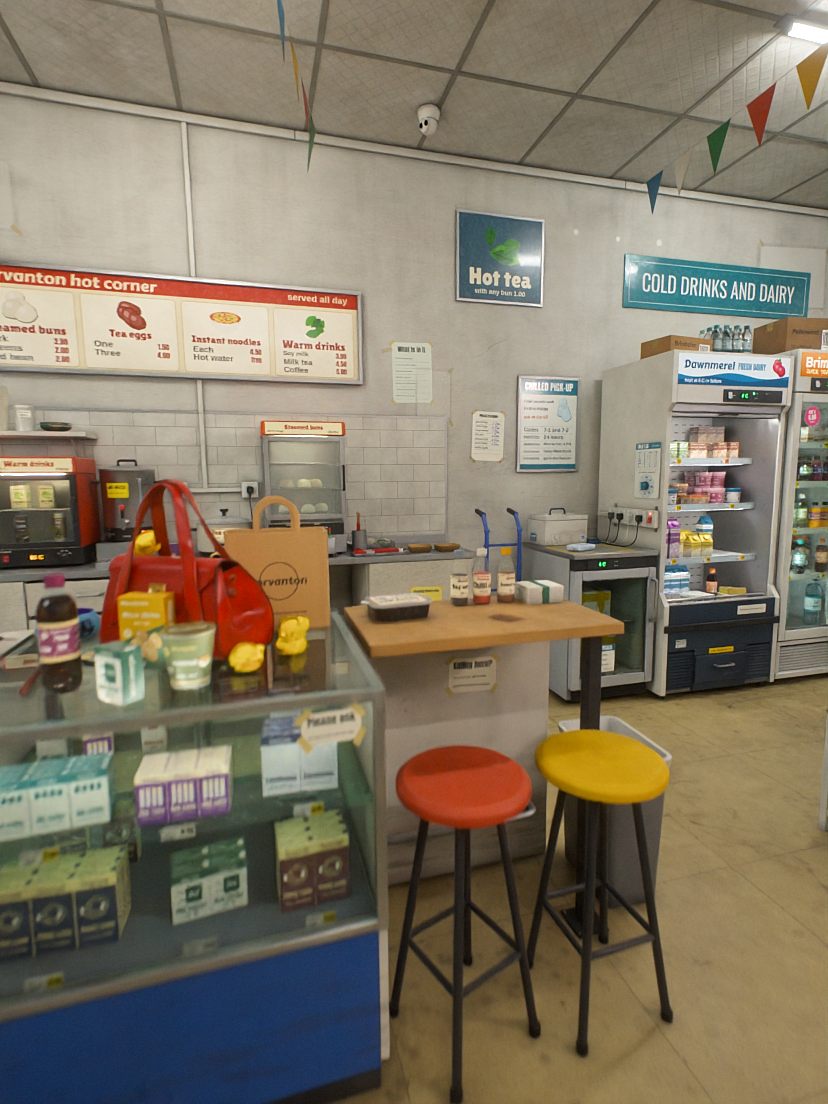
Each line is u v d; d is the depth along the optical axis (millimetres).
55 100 2691
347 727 1064
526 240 3414
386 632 1412
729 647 3312
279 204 3024
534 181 3393
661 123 2970
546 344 3537
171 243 2907
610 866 1677
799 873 1853
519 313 3464
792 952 1553
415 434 3367
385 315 3244
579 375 3624
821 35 2355
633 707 3152
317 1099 1180
